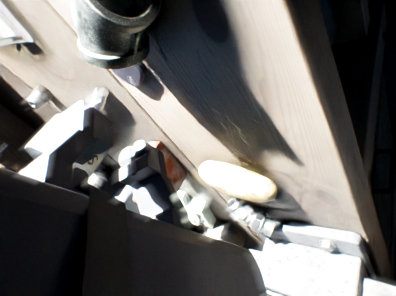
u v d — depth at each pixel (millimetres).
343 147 250
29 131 563
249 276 136
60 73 335
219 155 332
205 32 197
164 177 126
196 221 533
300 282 374
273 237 437
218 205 471
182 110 289
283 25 168
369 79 640
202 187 437
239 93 233
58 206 60
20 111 518
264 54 191
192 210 487
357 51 734
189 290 87
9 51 345
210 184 334
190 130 314
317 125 223
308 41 183
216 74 226
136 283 69
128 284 62
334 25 737
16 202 52
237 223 506
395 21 863
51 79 358
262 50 189
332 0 716
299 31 170
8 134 534
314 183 293
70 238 59
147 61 249
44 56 319
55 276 52
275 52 186
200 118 287
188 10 188
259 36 181
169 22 203
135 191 129
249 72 210
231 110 255
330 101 220
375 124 635
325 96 210
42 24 271
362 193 316
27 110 497
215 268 109
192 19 193
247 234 533
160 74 256
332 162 253
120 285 59
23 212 52
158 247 83
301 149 257
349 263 356
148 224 85
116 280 59
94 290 53
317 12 200
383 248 441
